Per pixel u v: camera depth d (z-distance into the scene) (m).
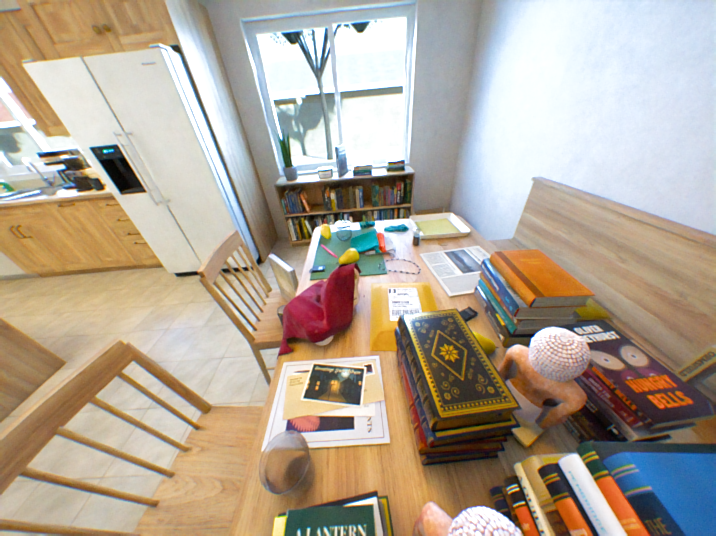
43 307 2.147
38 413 0.445
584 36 1.073
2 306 2.214
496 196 1.858
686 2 0.741
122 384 1.415
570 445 0.425
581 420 0.410
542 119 1.352
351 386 0.544
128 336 1.751
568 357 0.309
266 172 2.530
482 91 1.926
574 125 1.162
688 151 0.770
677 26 0.768
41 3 1.356
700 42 0.720
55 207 2.082
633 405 0.335
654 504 0.161
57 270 2.495
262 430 0.489
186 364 1.501
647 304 0.886
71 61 1.350
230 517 0.587
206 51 1.744
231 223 2.004
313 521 0.258
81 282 2.471
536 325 0.556
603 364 0.383
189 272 2.358
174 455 1.083
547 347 0.326
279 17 1.879
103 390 1.391
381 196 2.446
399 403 0.512
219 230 2.040
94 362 0.530
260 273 1.277
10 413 1.311
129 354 0.601
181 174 1.751
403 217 2.597
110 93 1.447
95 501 0.964
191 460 0.695
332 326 0.613
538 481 0.263
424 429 0.374
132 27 1.432
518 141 1.563
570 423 0.437
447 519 0.244
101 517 0.921
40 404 0.449
